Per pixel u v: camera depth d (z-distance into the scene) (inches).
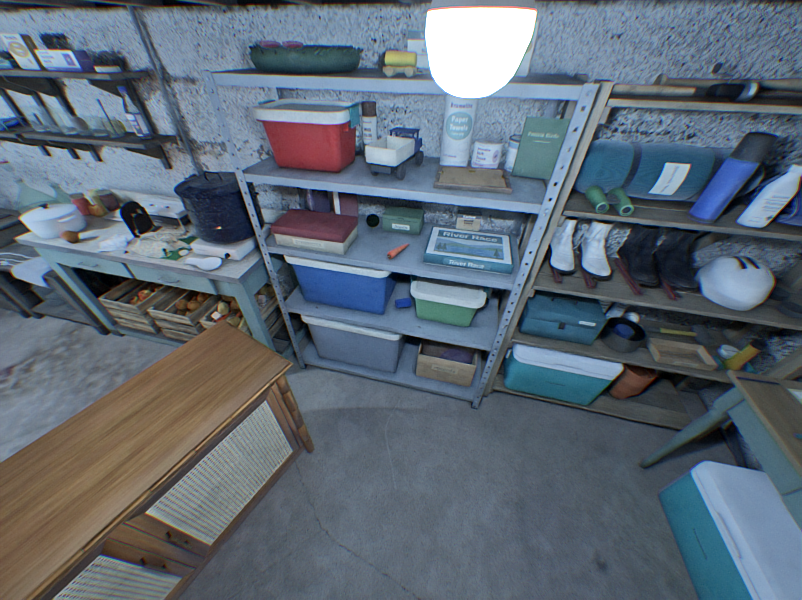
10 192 94.64
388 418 70.84
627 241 52.53
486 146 47.13
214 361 46.34
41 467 34.60
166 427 38.33
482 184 42.59
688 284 45.82
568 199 45.45
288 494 58.70
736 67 39.38
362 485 60.02
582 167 43.32
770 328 61.00
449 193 41.48
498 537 53.87
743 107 31.23
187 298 87.92
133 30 55.00
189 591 48.20
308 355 80.03
